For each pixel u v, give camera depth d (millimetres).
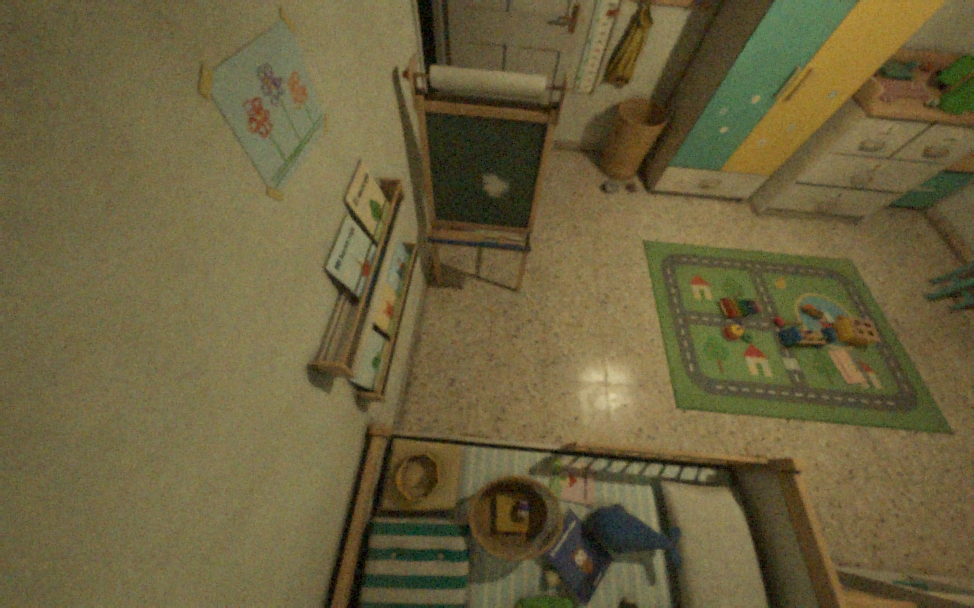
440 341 2001
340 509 1097
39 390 321
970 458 1813
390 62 1174
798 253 2504
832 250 2536
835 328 2170
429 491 1258
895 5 1584
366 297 998
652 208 2668
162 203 421
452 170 1511
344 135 885
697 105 2170
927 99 1969
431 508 1235
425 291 2148
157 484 450
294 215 699
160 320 433
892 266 2485
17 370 304
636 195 2735
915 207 2785
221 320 532
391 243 1098
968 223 2540
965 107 1865
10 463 305
